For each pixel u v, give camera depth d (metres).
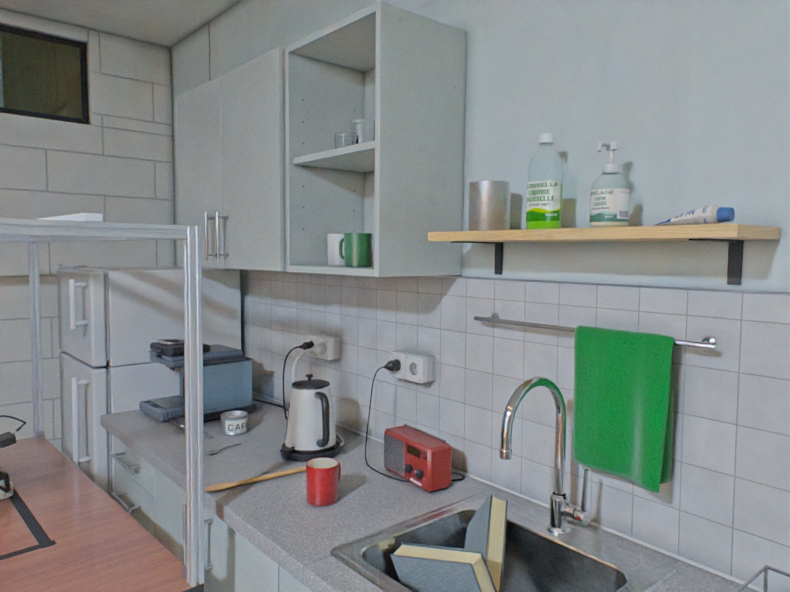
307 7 2.248
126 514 1.788
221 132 2.104
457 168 1.664
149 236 1.293
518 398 1.238
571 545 1.301
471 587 1.175
